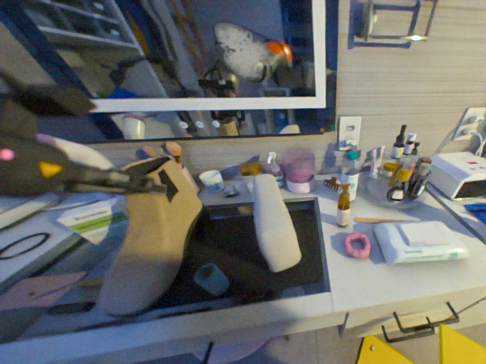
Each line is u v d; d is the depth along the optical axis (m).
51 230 0.416
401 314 0.380
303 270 0.329
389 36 0.396
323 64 0.409
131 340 0.243
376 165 0.569
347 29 0.401
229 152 0.550
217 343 0.305
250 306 0.280
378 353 0.744
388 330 0.498
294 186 0.530
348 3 0.374
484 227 0.430
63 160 0.192
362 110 0.527
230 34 0.353
